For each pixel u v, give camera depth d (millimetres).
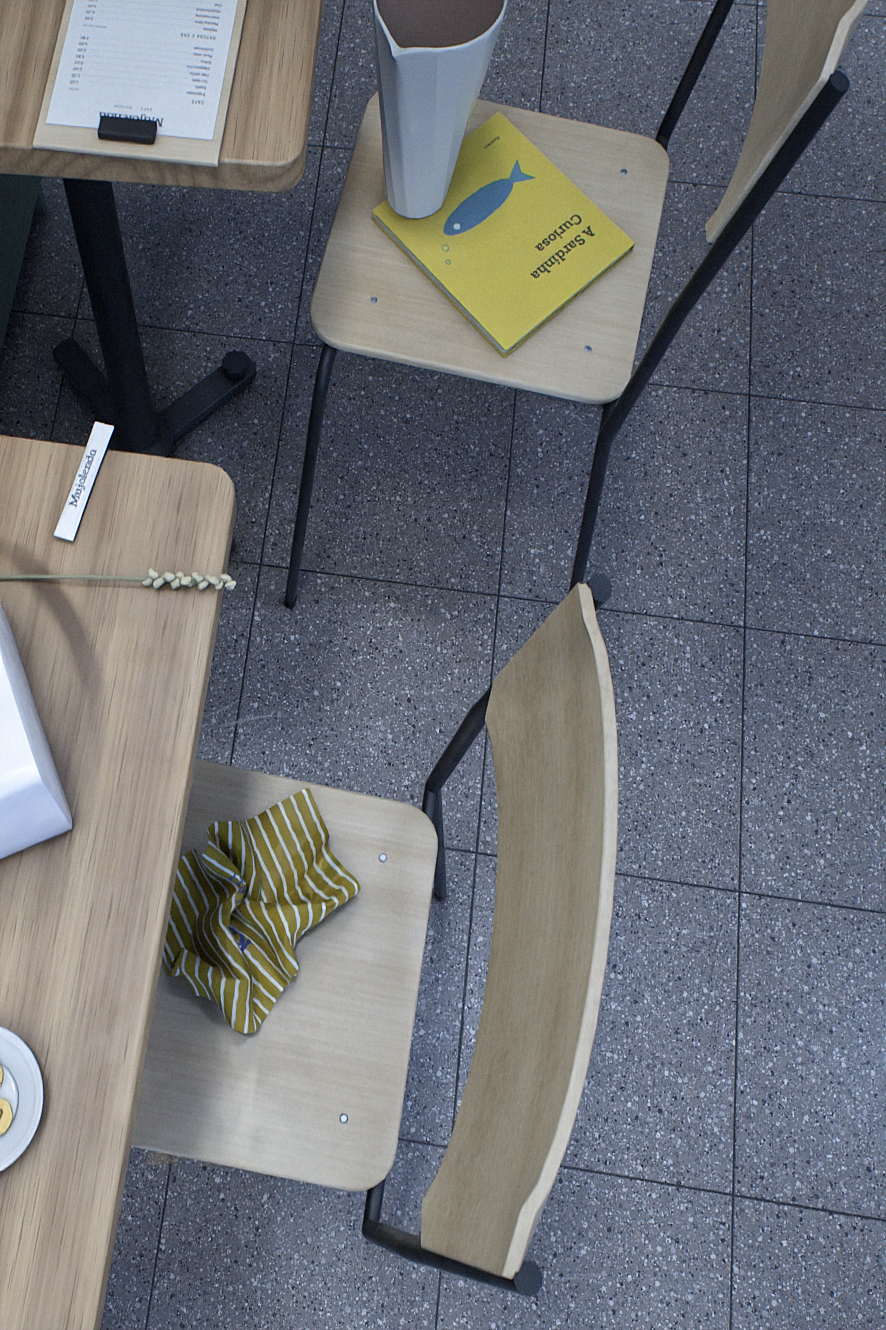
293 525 1553
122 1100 613
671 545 1524
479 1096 659
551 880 629
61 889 647
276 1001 916
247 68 812
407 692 1478
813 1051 1332
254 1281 1284
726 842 1407
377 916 933
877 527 1520
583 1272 1274
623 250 1096
